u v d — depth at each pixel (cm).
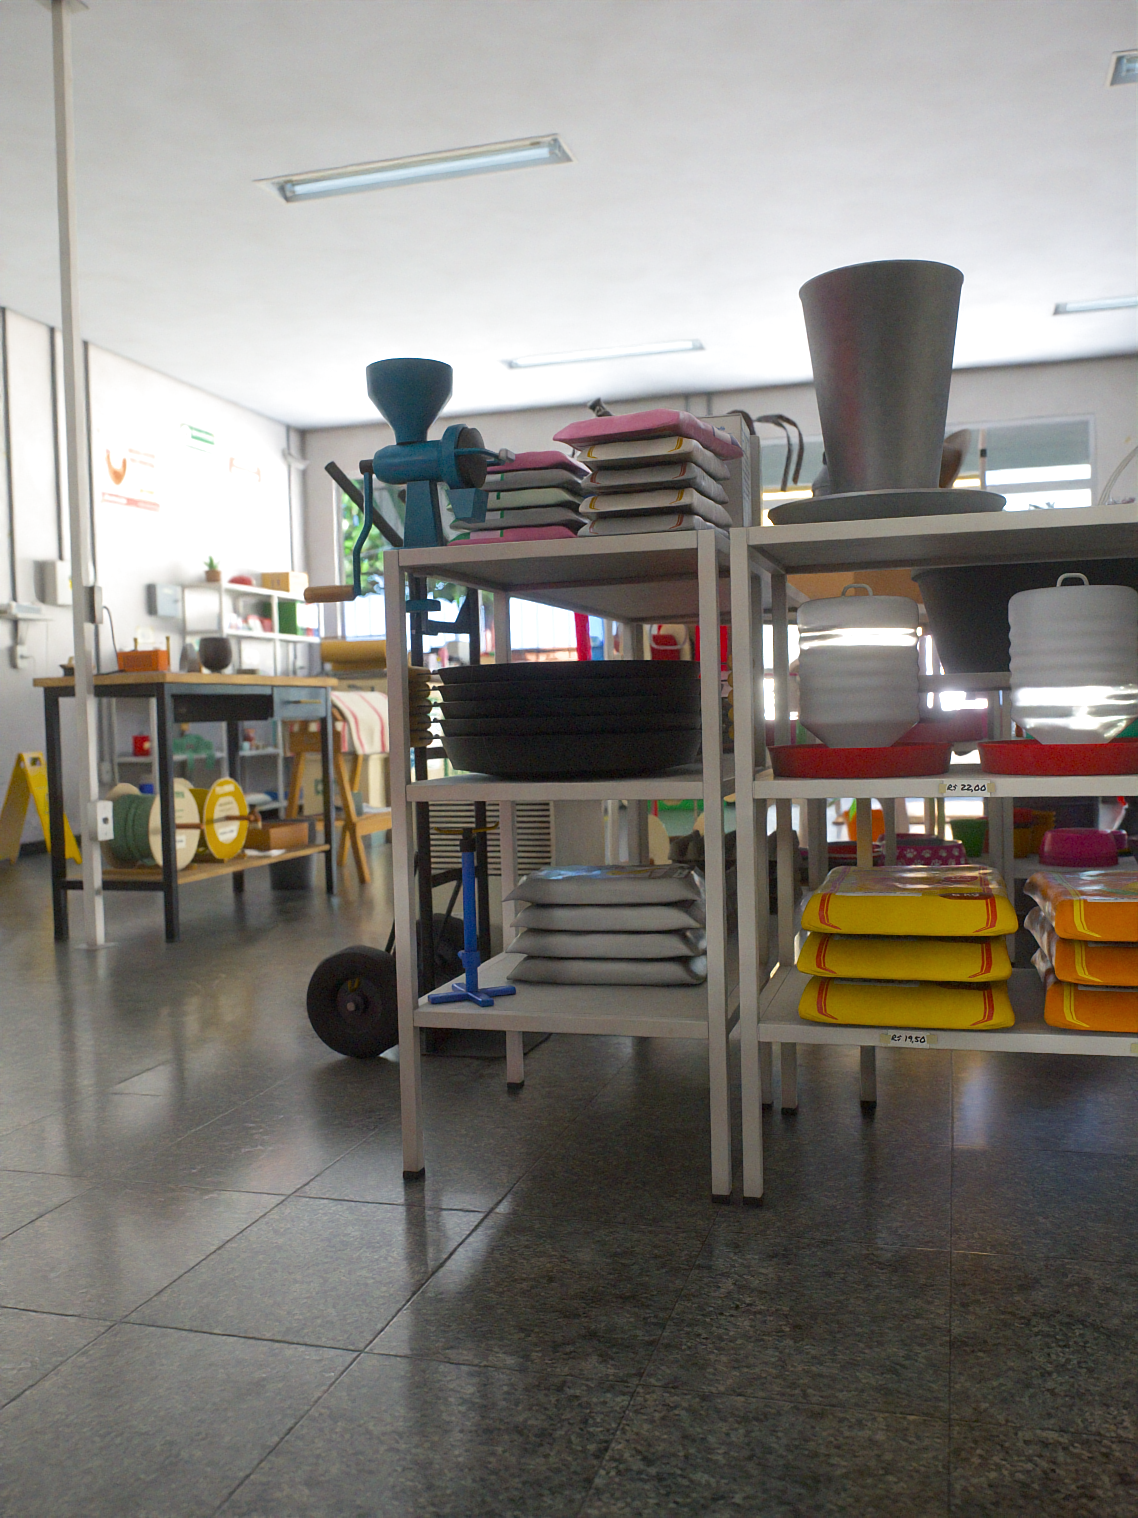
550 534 215.6
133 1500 117.7
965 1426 126.4
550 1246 172.5
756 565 220.2
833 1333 146.2
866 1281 159.3
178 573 856.0
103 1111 237.6
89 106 473.0
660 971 208.8
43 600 727.2
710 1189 191.5
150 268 645.6
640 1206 185.6
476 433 200.4
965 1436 124.6
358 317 735.7
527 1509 115.1
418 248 629.3
